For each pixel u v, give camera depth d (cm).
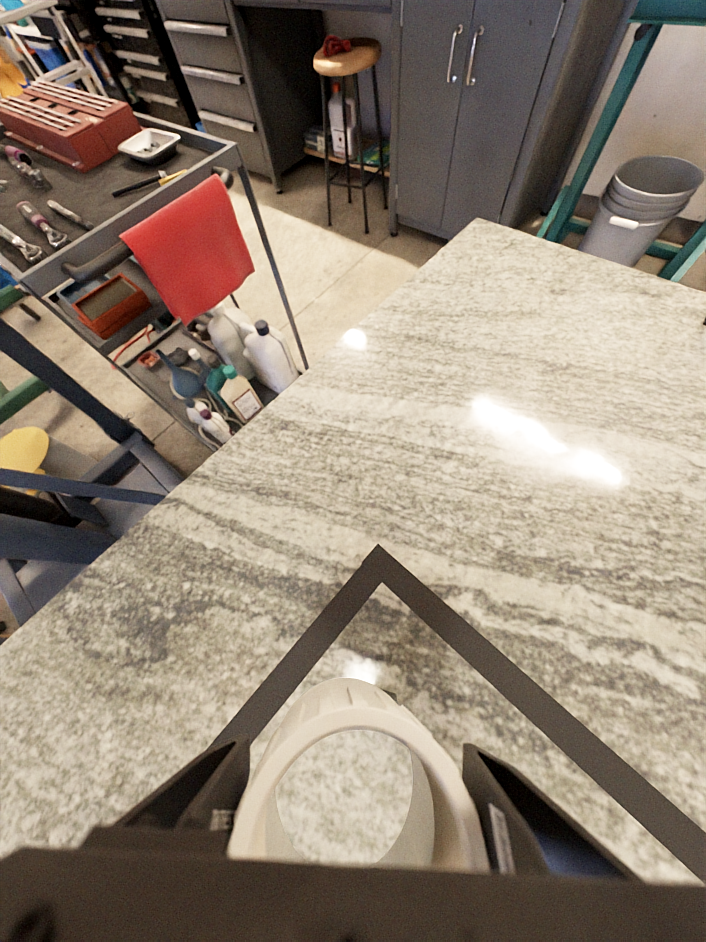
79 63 227.0
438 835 9.8
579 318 47.0
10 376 170.4
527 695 29.2
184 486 43.0
